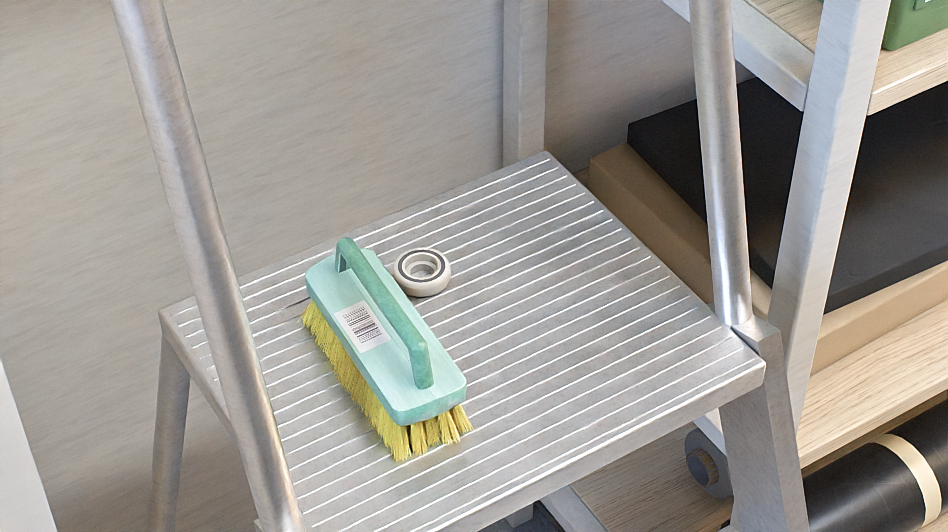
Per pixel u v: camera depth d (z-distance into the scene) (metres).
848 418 1.292
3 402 0.763
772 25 1.055
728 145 0.918
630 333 0.978
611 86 1.498
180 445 1.136
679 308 0.995
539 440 0.917
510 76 1.373
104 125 1.197
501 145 1.463
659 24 1.481
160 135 0.731
